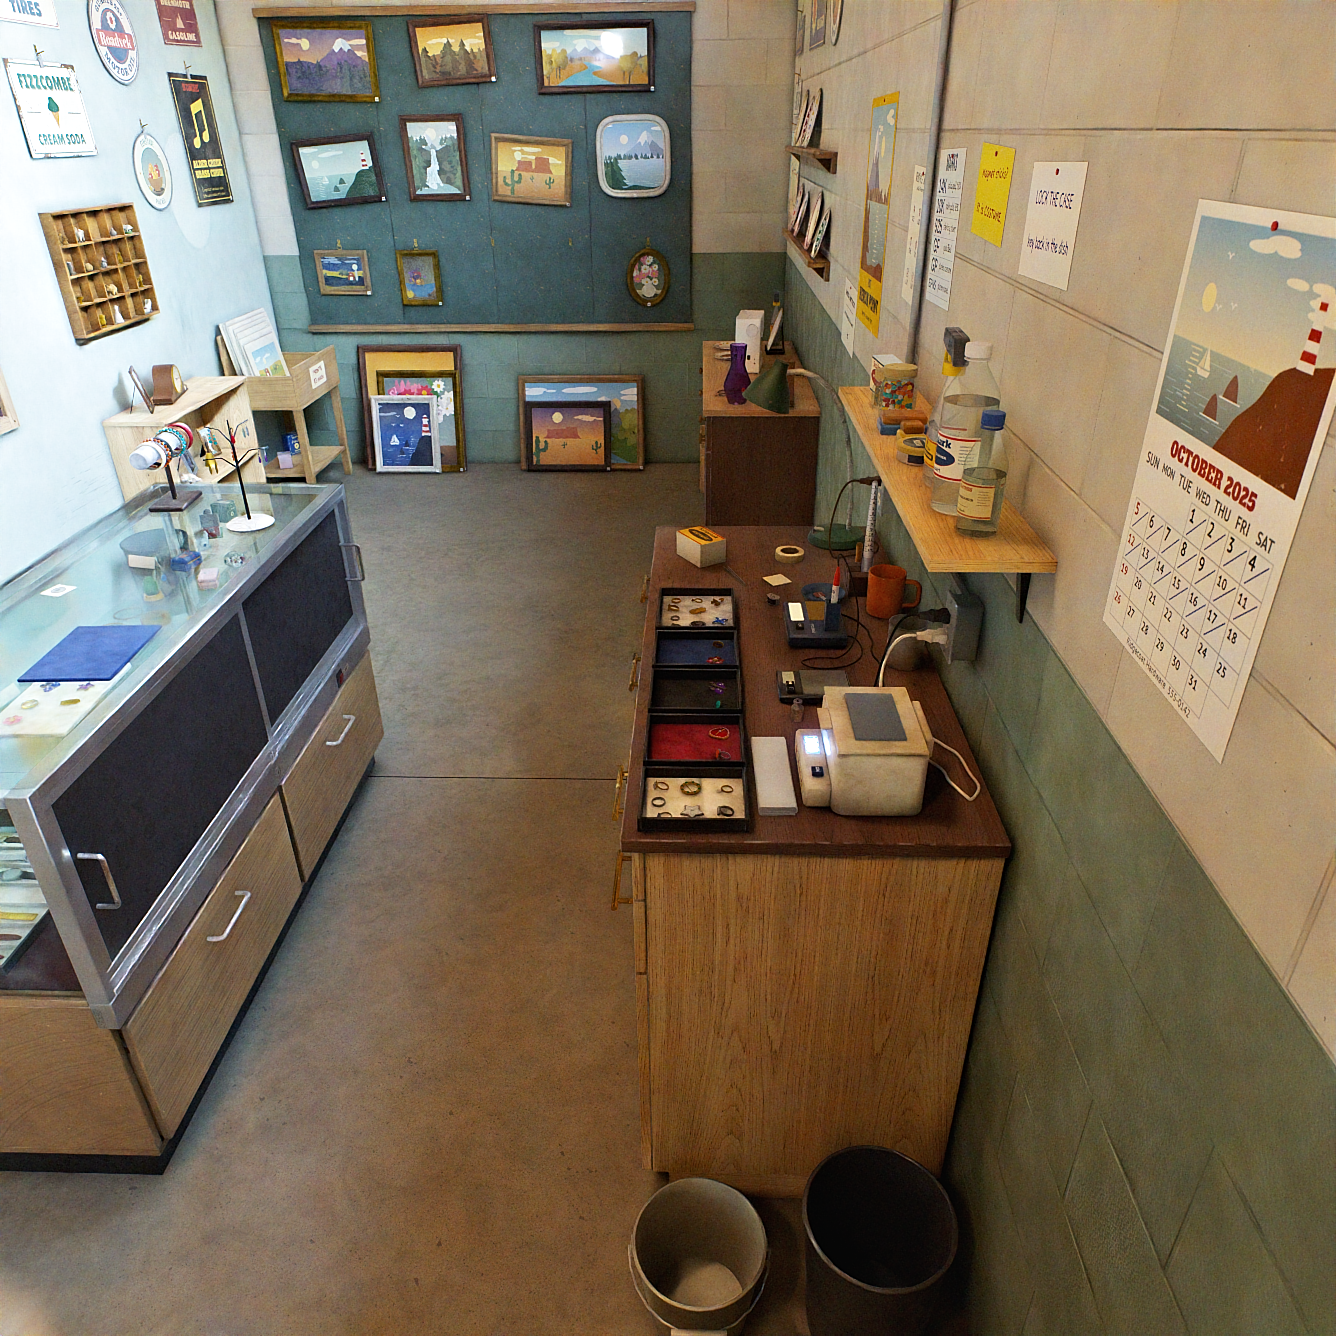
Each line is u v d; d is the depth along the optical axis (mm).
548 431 5928
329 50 5082
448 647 3962
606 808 3014
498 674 3762
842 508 3273
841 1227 1758
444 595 4406
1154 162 1034
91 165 4030
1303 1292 767
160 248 4549
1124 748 1096
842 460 3282
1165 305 1007
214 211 5050
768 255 5523
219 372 5116
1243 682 855
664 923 1569
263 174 5406
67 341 3886
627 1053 2215
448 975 2424
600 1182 1944
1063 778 1278
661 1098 1775
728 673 1880
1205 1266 914
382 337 5809
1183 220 971
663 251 5516
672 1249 1784
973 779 1593
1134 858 1069
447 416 5901
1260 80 838
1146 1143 1035
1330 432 742
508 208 5435
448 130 5239
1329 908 739
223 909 2112
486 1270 1796
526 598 4370
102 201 4106
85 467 4006
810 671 1879
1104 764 1149
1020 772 1448
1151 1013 1026
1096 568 1177
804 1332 1699
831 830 1486
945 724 1746
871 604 2122
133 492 4254
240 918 2191
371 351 5826
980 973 1600
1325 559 747
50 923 1863
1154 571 1024
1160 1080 1005
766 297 5632
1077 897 1228
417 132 5248
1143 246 1058
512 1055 2213
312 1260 1815
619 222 5451
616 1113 2080
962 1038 1675
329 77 5146
